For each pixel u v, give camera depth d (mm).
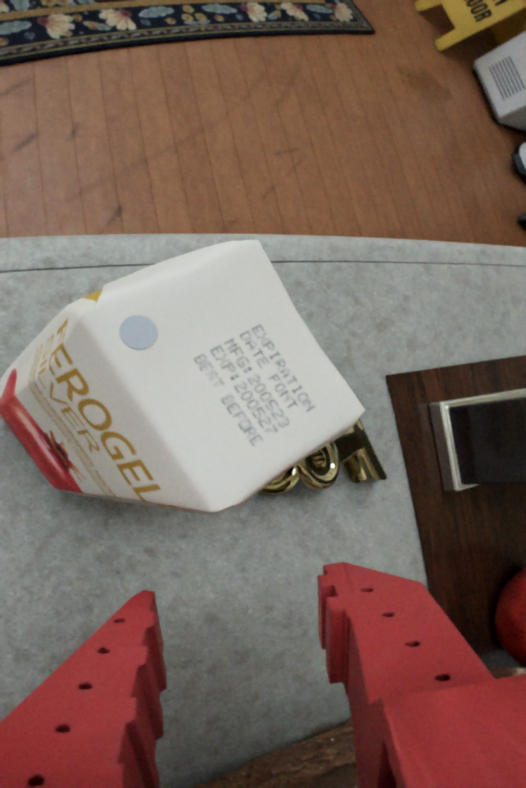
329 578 103
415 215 1610
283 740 197
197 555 194
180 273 89
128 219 1176
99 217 1145
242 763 188
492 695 51
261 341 95
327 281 240
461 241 1695
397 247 264
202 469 87
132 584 182
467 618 251
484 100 1947
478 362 277
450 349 270
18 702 156
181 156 1261
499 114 1889
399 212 1579
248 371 92
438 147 1731
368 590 98
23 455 172
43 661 162
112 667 76
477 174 1810
